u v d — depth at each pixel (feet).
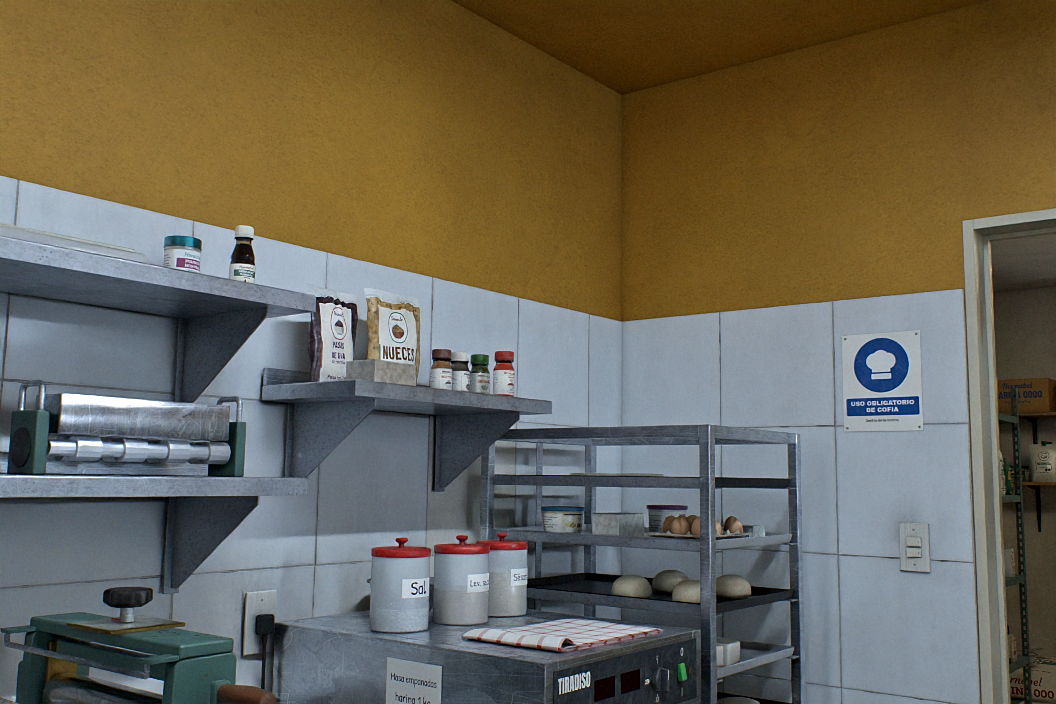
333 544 7.068
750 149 9.534
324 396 6.263
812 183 9.116
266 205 6.831
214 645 4.187
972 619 7.892
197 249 5.839
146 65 6.188
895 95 8.737
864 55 8.947
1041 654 19.726
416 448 7.774
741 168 9.570
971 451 8.048
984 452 8.028
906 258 8.528
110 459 5.323
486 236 8.632
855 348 8.685
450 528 8.014
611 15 8.705
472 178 8.538
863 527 8.486
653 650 6.015
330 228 7.263
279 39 7.012
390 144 7.797
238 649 6.406
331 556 7.047
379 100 7.735
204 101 6.498
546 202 9.345
